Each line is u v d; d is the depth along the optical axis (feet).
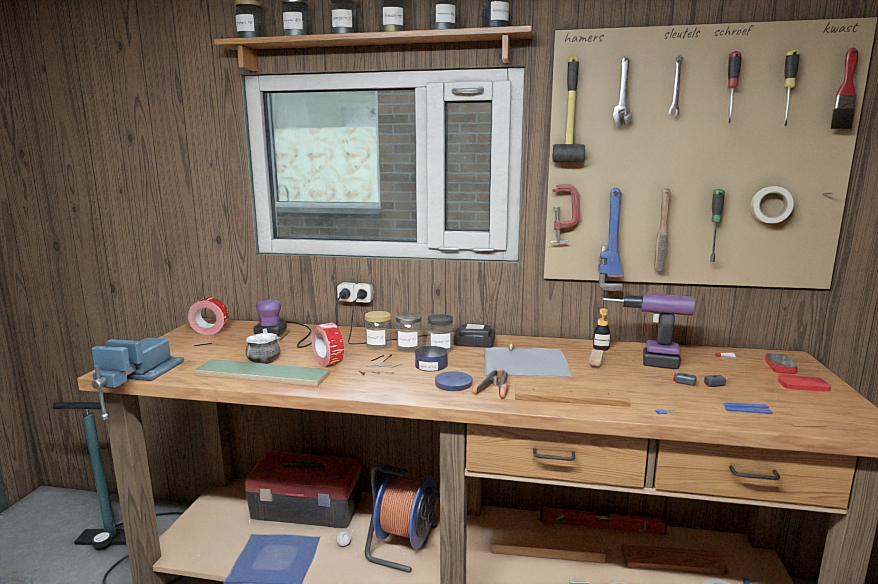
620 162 5.998
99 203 7.353
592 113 5.930
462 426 5.048
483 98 6.145
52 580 6.840
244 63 6.231
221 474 7.641
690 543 6.557
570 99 5.797
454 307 6.802
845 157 5.599
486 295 6.691
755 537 6.452
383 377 5.535
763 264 5.983
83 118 7.097
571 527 6.841
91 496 8.479
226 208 7.037
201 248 7.238
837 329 6.061
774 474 4.576
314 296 7.109
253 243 7.086
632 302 5.714
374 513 6.149
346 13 5.894
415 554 6.403
